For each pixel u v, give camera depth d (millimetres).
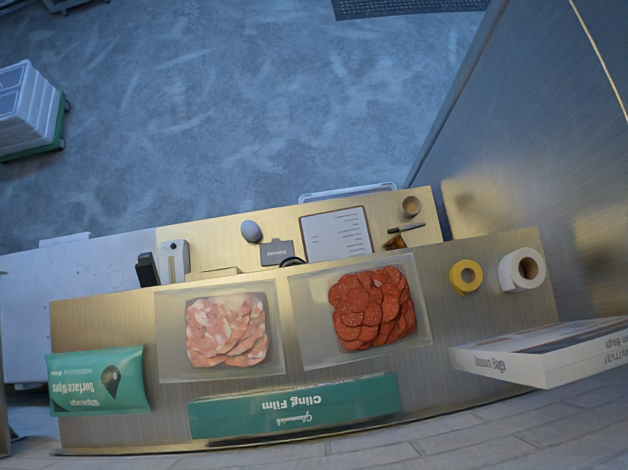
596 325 443
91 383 587
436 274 674
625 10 411
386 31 2608
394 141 2397
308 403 570
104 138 2418
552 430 391
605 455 284
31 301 1321
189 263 1295
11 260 1359
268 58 2550
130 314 657
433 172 1374
